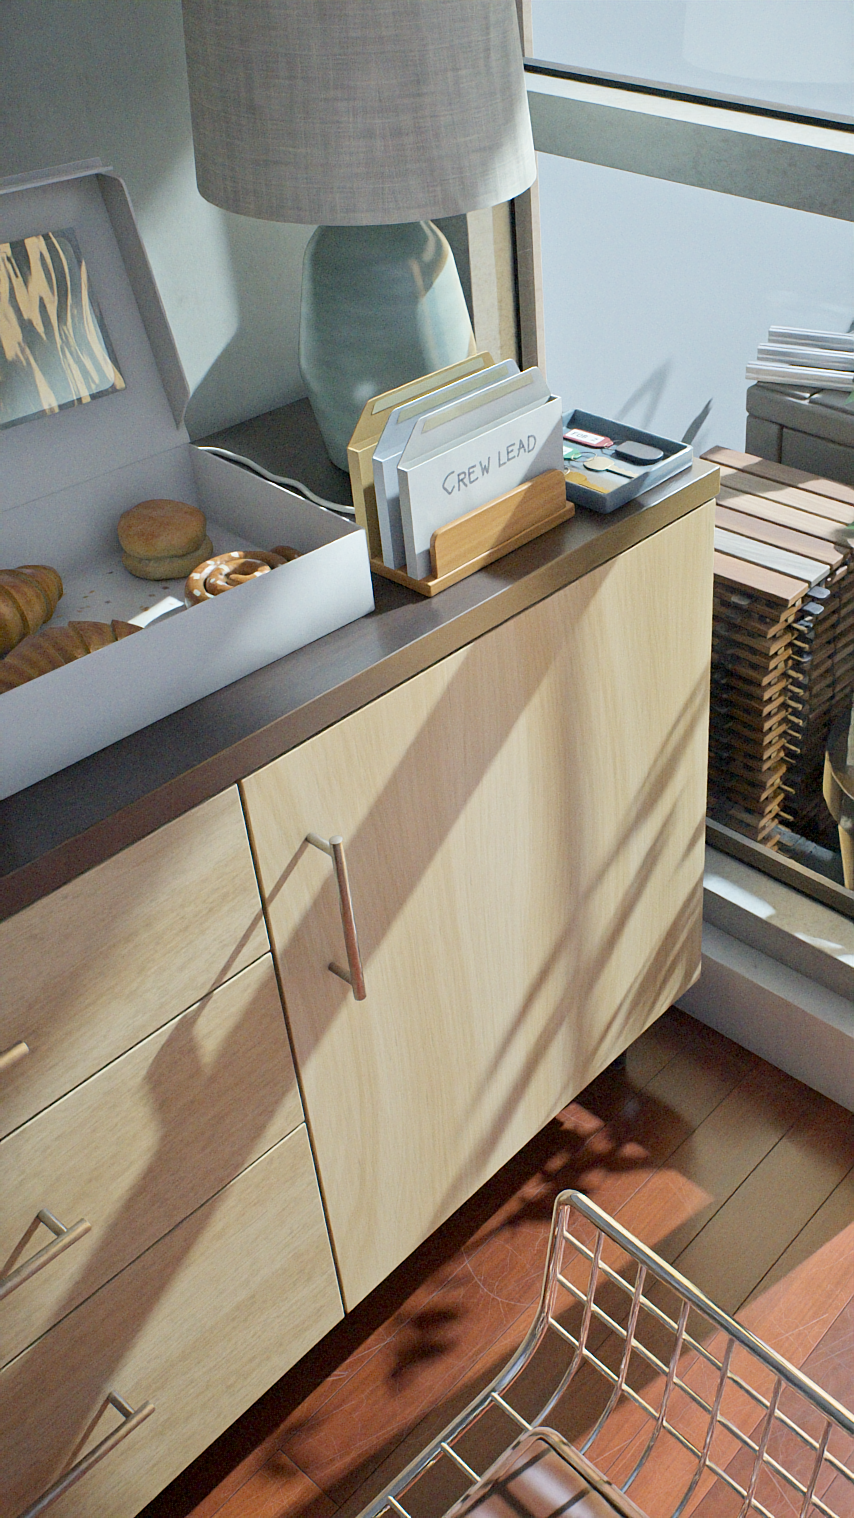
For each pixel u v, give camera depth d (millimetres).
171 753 925
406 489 1045
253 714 961
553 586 1147
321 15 982
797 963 1656
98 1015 924
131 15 1161
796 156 1187
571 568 1158
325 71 1000
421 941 1179
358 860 1077
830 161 1169
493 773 1175
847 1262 1487
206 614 952
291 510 1087
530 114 1346
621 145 1295
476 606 1080
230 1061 1043
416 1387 1373
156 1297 1072
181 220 1263
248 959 1019
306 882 1039
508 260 1527
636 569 1235
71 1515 1084
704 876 1719
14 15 1088
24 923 851
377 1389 1371
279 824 995
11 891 834
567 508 1188
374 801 1067
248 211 1065
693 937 1587
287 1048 1090
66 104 1144
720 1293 1457
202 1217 1081
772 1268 1481
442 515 1082
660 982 1561
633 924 1463
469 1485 1298
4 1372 973
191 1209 1068
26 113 1122
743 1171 1578
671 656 1334
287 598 1001
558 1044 1428
